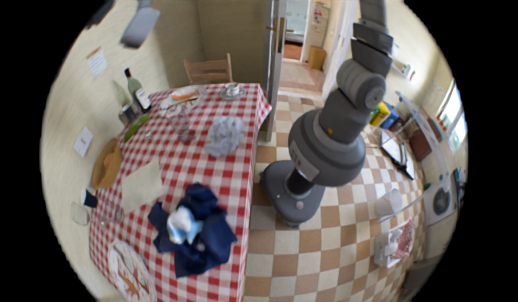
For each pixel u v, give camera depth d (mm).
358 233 841
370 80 173
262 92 670
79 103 160
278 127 1500
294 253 823
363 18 89
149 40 467
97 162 308
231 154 406
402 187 1013
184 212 240
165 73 778
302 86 2058
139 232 256
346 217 943
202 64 743
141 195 321
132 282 142
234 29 1075
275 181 883
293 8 3529
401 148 1217
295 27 4499
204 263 231
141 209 297
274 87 849
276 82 813
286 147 1353
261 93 663
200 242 235
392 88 1200
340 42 1031
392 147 1266
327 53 2161
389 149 1245
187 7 611
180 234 219
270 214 1004
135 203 304
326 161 362
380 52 119
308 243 858
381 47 106
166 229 230
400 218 801
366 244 762
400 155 1190
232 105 535
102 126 348
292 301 572
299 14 3776
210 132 441
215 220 231
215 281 213
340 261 728
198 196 301
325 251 803
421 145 1067
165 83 817
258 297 616
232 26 1039
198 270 206
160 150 416
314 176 400
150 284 158
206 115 505
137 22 54
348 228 885
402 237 599
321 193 829
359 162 352
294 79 2198
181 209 243
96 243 166
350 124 273
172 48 741
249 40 1202
